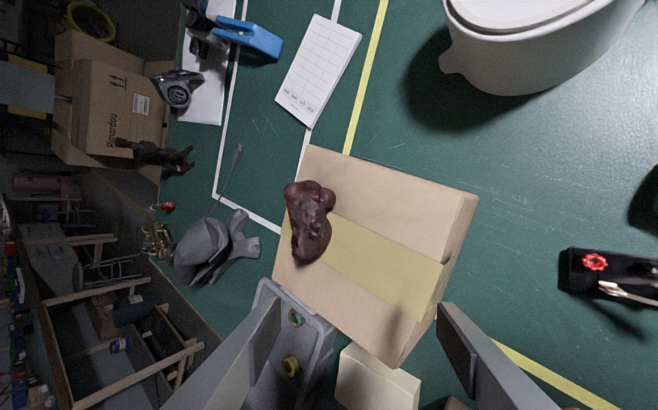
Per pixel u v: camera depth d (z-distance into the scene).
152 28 2.657
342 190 0.223
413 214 0.188
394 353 0.196
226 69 0.543
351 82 0.359
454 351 0.093
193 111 0.624
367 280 0.207
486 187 0.262
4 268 2.845
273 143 0.453
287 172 0.432
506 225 0.252
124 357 2.482
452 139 0.282
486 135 0.263
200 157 0.604
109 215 3.482
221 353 0.079
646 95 0.204
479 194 0.266
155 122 1.442
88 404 1.474
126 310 2.270
